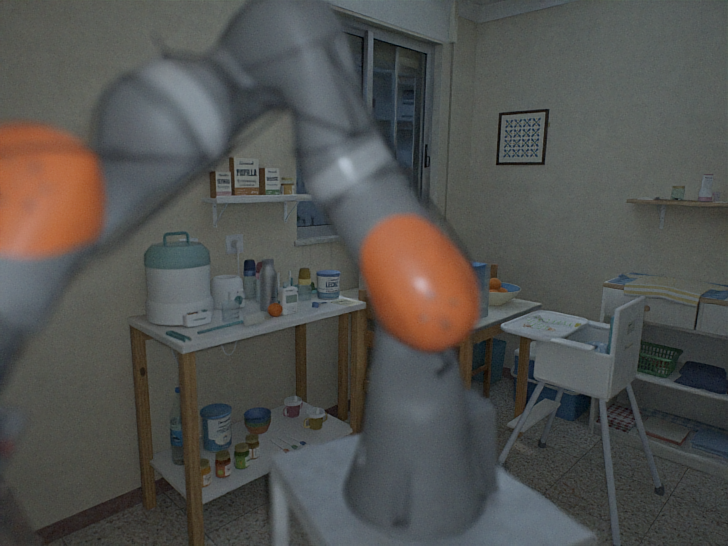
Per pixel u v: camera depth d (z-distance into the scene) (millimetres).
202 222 2168
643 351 2876
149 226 2009
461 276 704
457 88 3314
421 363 820
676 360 2597
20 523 695
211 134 598
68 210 486
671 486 2311
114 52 1829
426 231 707
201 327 1849
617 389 1995
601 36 2845
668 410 2822
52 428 1861
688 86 2588
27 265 459
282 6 631
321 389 2820
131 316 2009
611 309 2590
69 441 1910
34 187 468
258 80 696
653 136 2726
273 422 2398
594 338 2267
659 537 1981
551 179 3146
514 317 2406
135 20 1864
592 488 2288
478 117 3447
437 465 775
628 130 2808
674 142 2661
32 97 1673
